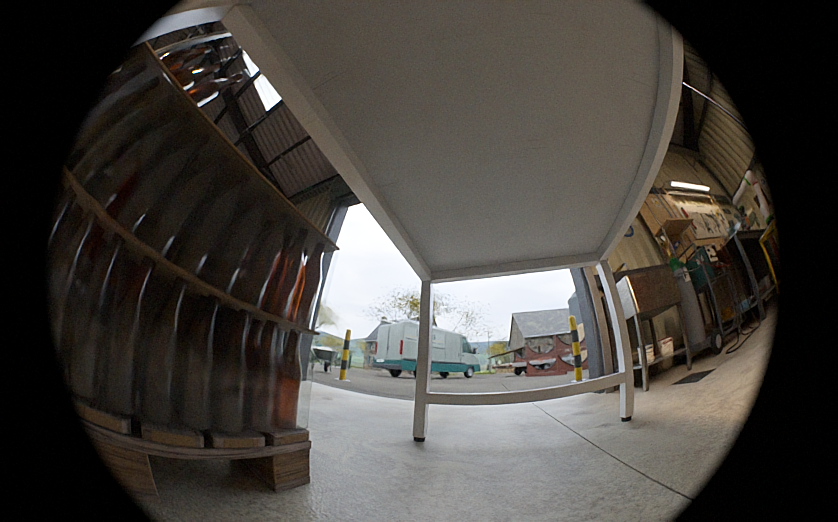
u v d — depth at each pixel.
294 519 0.108
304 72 0.237
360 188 0.500
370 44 0.202
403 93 0.306
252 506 0.095
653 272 0.778
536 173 0.449
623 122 0.223
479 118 0.344
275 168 4.169
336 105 0.324
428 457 0.471
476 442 0.591
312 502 0.172
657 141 0.186
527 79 0.235
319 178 4.316
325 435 0.563
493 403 0.618
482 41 0.182
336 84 0.277
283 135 3.529
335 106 0.326
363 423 0.823
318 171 4.187
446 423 0.917
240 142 3.513
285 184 4.527
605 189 0.425
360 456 0.440
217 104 2.564
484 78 0.257
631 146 0.266
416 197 0.581
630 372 0.436
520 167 0.443
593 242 0.661
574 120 0.283
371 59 0.233
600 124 0.261
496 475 0.314
